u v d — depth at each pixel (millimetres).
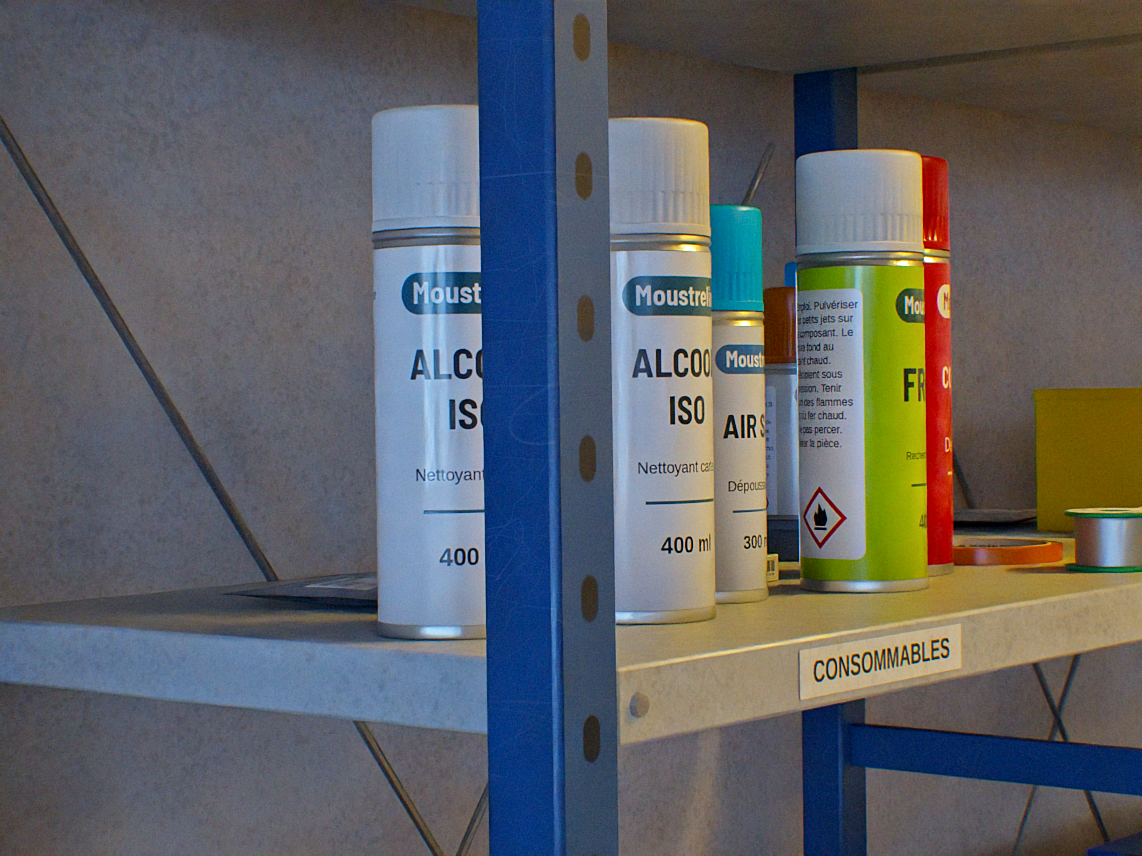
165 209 1287
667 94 1649
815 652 943
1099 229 2175
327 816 1384
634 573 997
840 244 1140
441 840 1462
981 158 2001
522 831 824
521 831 825
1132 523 1253
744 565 1096
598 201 830
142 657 1007
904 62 1661
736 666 900
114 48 1259
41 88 1221
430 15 1456
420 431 945
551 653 814
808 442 1156
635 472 996
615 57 1603
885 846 1875
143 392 1274
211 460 1313
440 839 1461
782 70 1653
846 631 963
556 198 813
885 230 1139
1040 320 2084
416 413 946
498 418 828
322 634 976
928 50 1567
